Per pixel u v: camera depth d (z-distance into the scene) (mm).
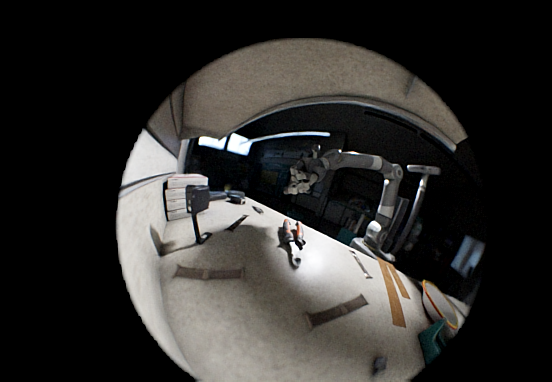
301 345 57
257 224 288
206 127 142
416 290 149
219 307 64
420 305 90
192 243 115
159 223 59
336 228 3598
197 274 78
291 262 189
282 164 4958
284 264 178
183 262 76
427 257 2069
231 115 125
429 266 1843
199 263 96
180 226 124
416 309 84
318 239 325
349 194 6631
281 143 4668
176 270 57
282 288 128
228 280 103
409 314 80
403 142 1633
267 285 124
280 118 3005
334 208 3934
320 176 315
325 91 63
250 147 5167
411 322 59
